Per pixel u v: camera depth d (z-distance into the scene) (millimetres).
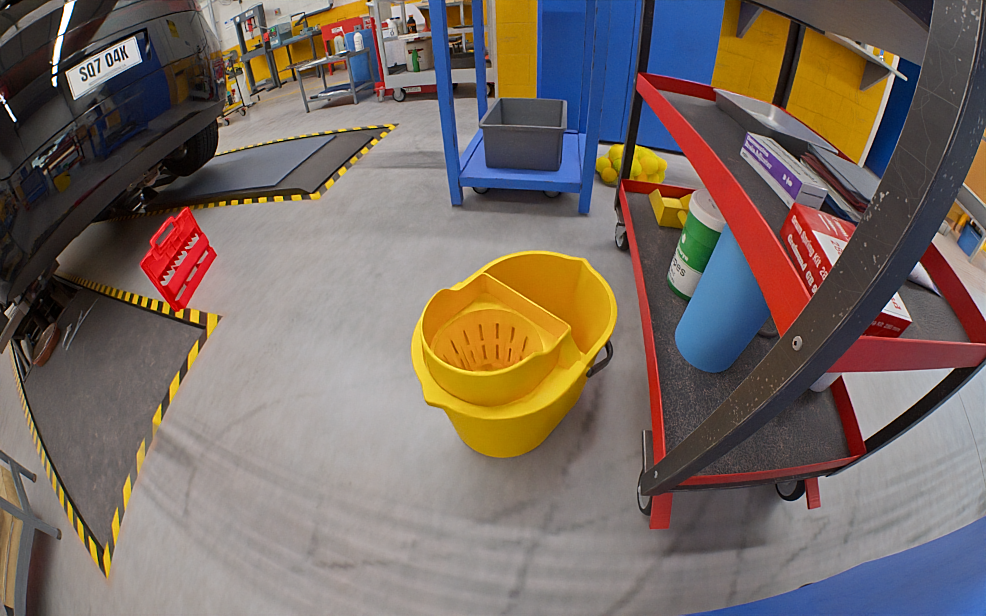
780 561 407
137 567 300
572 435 653
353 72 2821
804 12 297
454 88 2602
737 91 1600
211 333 827
